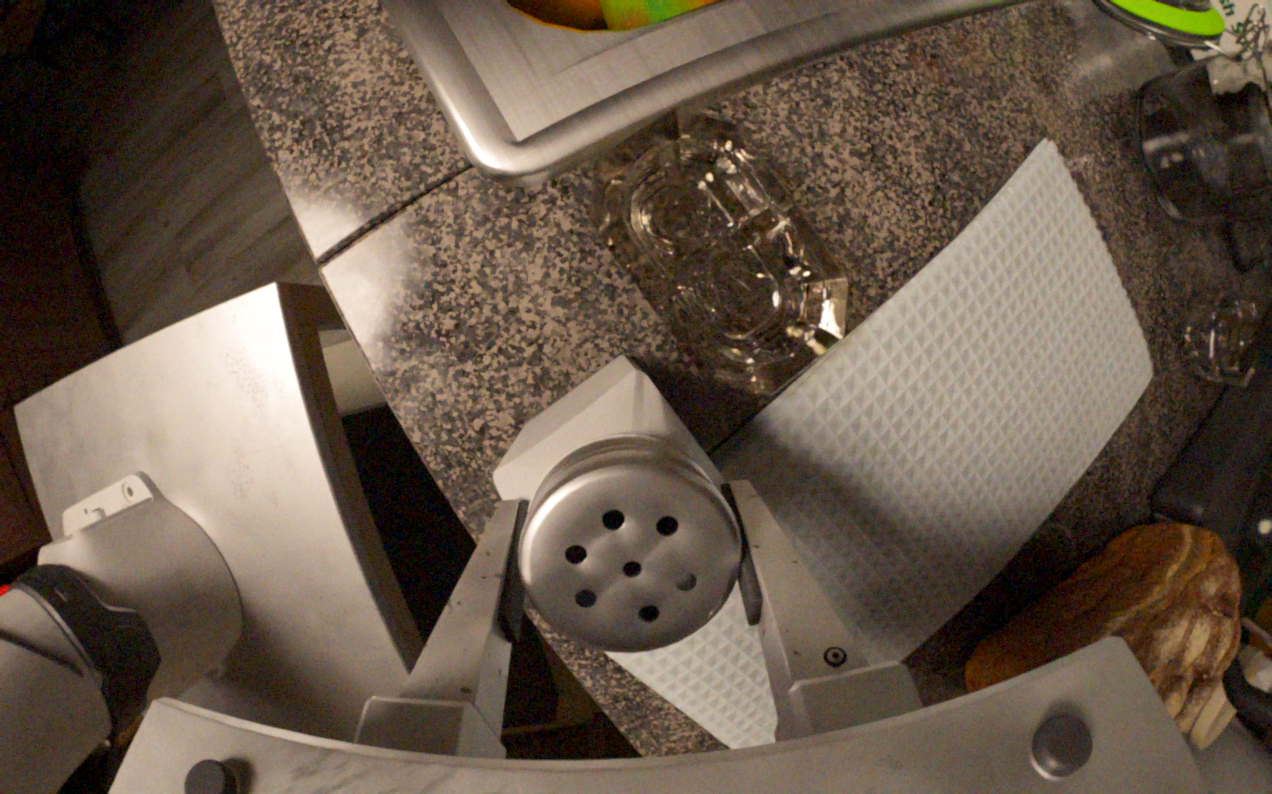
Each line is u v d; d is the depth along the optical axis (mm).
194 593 265
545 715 862
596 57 158
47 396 275
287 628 308
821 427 176
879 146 168
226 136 976
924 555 188
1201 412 193
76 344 821
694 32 158
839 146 168
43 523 584
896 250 174
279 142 159
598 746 889
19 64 835
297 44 153
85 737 141
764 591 79
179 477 290
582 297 173
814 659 65
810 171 169
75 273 864
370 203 165
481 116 159
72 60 875
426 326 172
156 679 215
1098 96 165
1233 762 137
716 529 85
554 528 84
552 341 175
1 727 89
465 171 166
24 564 575
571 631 87
